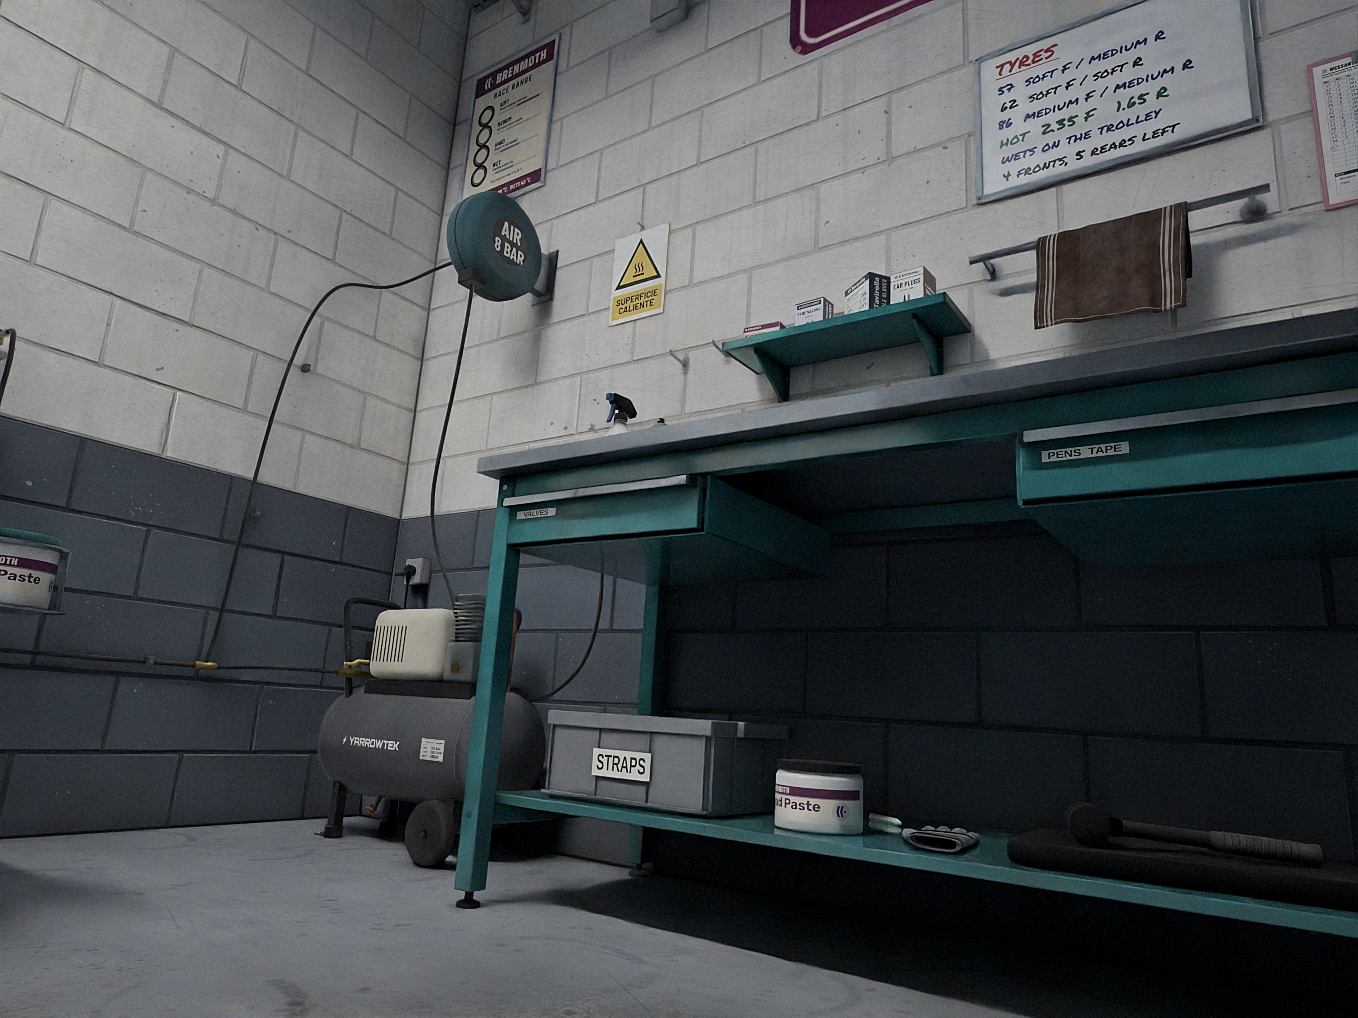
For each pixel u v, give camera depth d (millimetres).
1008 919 1678
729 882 2031
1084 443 1196
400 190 3197
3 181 2177
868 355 2132
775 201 2411
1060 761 1687
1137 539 1391
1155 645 1638
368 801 2833
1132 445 1160
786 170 2412
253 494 2638
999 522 1798
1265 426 1077
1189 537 1356
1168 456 1132
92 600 2260
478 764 1722
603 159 2872
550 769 1754
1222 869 1090
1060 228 1927
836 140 2336
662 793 1589
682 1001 1204
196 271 2553
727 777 1594
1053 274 1820
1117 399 1188
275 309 2748
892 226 2174
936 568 1914
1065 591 1750
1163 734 1599
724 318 2422
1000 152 2040
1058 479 1205
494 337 2995
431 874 1968
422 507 3014
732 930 1625
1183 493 1128
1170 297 1682
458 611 2349
